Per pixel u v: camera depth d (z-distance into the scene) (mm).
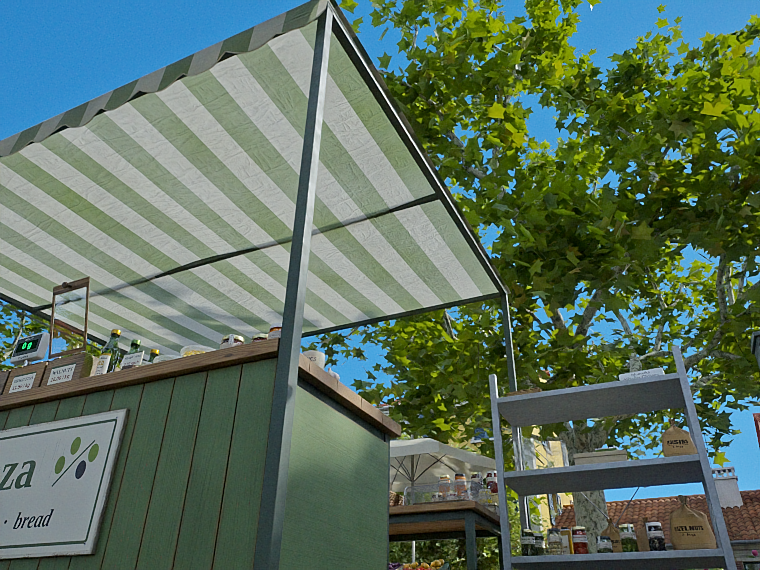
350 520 1723
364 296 4271
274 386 1514
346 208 3335
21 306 4401
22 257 3797
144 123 2811
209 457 1496
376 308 4470
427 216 3441
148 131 2854
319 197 3247
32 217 3449
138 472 1575
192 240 3683
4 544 1646
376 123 2809
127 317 4550
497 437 3177
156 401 1671
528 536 2962
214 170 3069
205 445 1520
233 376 1590
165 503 1487
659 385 3014
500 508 2998
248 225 3476
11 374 2064
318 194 3225
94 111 2613
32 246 3684
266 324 4725
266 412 1485
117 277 3991
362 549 1751
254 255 3789
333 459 1707
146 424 1646
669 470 2882
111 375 1771
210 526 1398
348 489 1749
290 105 2701
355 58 2450
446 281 4110
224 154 2965
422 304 4421
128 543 1478
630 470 2895
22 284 4123
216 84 2608
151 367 1712
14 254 3769
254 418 1493
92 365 1953
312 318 4637
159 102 2700
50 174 3144
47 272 3946
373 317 4622
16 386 2017
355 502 1771
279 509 1333
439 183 3182
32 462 1757
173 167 3061
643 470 2891
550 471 2983
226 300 4348
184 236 3647
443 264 3902
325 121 2786
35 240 3636
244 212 3362
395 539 3641
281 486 1357
